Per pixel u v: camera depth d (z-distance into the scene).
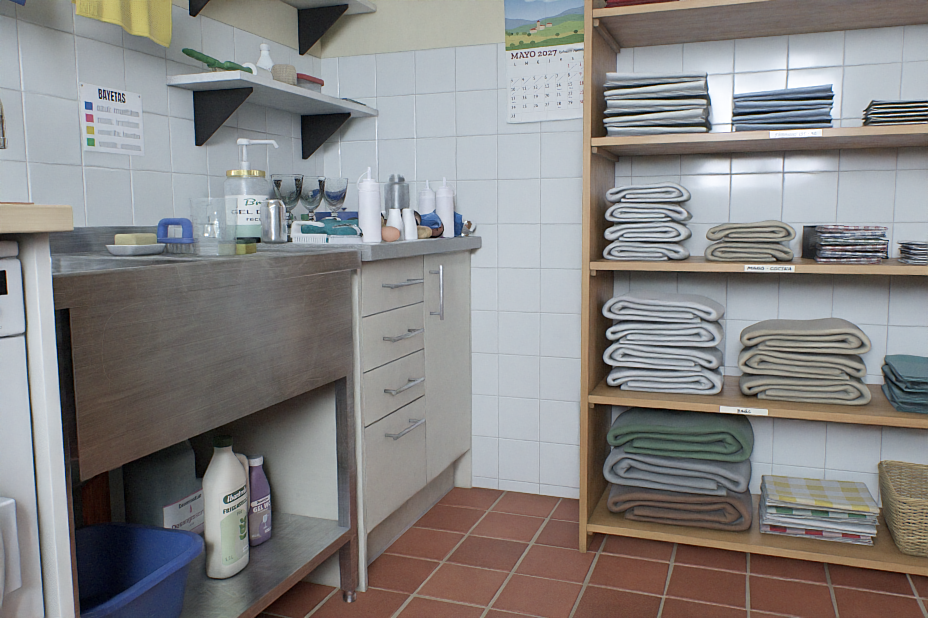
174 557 1.572
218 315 1.406
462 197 2.706
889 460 2.287
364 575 2.020
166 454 1.786
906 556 2.011
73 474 1.844
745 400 2.123
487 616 1.898
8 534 0.975
